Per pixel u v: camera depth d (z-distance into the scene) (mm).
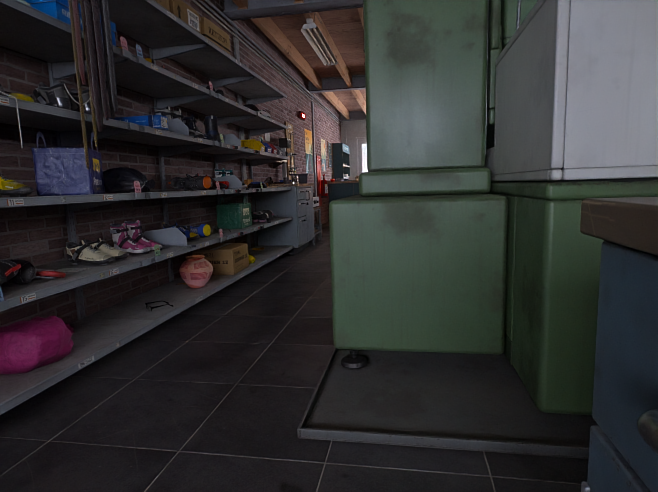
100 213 2752
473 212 1840
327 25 5637
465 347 1929
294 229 5455
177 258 3659
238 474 1333
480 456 1382
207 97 3282
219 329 2713
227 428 1591
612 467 336
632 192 1271
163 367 2158
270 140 6146
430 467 1337
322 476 1312
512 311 1786
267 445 1478
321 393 1823
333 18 5406
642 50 1197
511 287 1789
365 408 1690
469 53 2120
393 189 2218
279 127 5190
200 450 1462
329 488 1259
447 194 2194
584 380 1386
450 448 1422
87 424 1649
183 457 1427
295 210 5418
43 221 2318
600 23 1205
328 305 3175
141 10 2579
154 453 1454
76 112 1891
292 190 5387
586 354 1373
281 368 2101
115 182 2448
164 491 1269
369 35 2187
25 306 2209
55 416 1717
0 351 1745
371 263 1947
